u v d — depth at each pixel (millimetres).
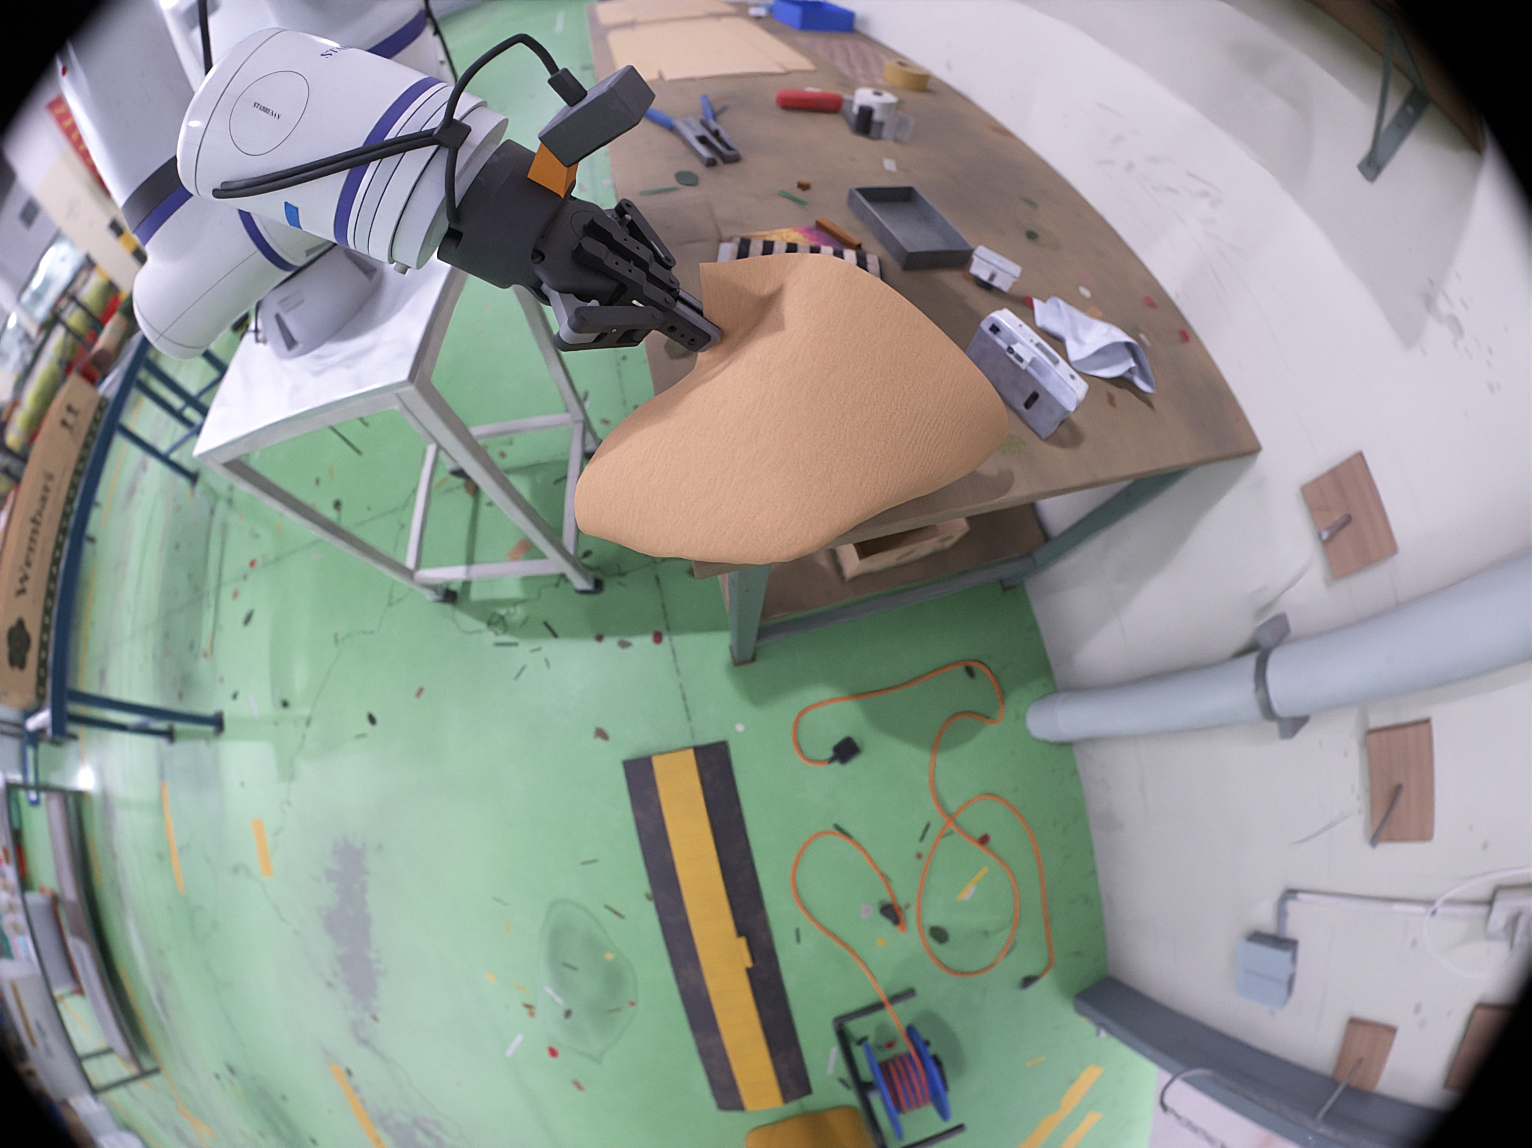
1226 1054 389
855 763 1103
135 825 850
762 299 276
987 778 1094
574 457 1072
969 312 471
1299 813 422
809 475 266
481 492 1270
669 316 262
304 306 374
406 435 1325
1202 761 669
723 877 1004
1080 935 965
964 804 1077
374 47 172
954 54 665
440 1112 747
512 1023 881
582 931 973
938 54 707
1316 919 328
